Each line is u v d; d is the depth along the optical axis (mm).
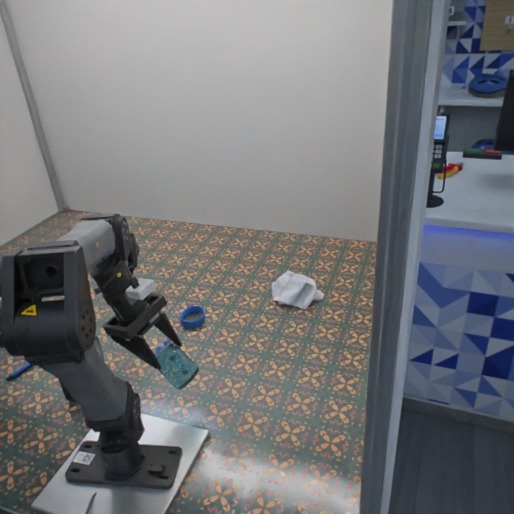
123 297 804
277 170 1458
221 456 825
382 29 1176
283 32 1257
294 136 1387
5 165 1576
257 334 1109
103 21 1411
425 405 1884
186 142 1516
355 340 1070
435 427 1842
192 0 1295
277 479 781
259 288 1277
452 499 1586
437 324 1638
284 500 748
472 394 1726
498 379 1655
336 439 842
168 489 765
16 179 1625
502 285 1485
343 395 930
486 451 1737
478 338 1606
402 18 248
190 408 924
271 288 1274
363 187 1392
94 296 1291
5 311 536
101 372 649
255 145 1442
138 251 892
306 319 1147
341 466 795
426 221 1424
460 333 1622
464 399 1750
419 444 1779
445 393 1769
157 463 787
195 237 1564
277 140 1410
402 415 1902
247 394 947
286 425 875
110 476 774
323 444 834
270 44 1283
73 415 927
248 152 1461
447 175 1671
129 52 1431
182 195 1622
